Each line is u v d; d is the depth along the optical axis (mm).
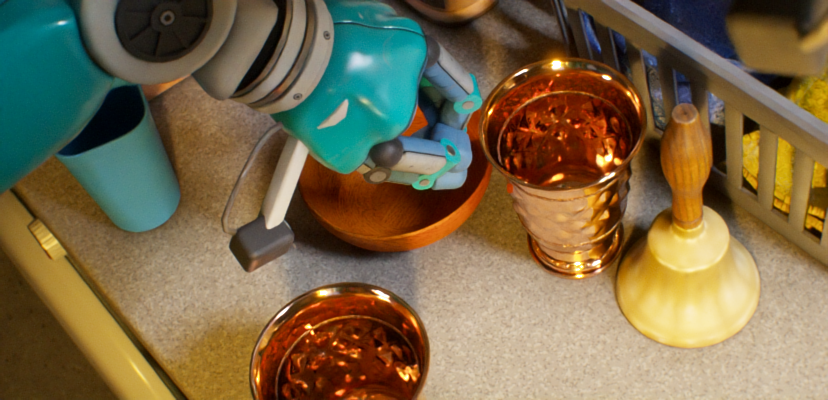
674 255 697
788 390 700
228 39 545
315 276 796
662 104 769
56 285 1131
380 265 793
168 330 792
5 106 511
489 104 706
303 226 820
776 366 709
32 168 532
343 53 583
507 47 878
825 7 249
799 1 246
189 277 812
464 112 650
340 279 792
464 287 774
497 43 882
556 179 775
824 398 693
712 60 662
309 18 573
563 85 723
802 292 733
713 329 720
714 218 706
